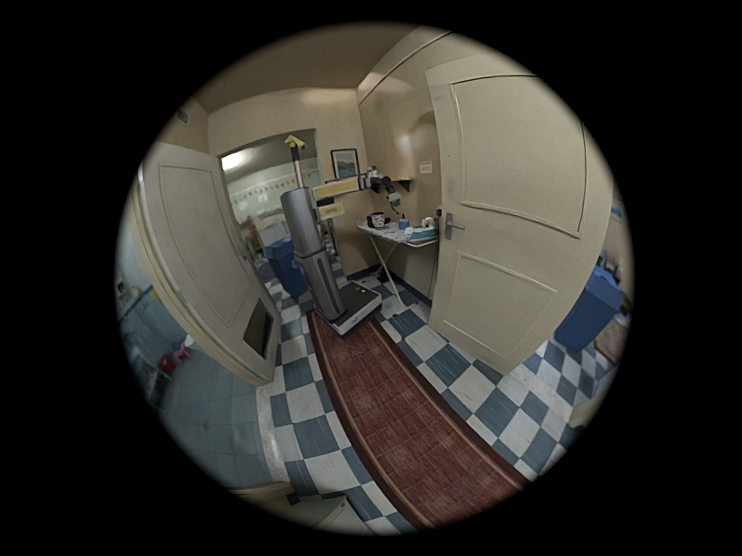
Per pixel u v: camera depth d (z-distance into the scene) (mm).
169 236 267
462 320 968
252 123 657
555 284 359
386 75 506
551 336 782
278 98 603
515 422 395
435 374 943
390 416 724
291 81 463
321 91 757
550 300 391
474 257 716
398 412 742
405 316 1519
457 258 816
